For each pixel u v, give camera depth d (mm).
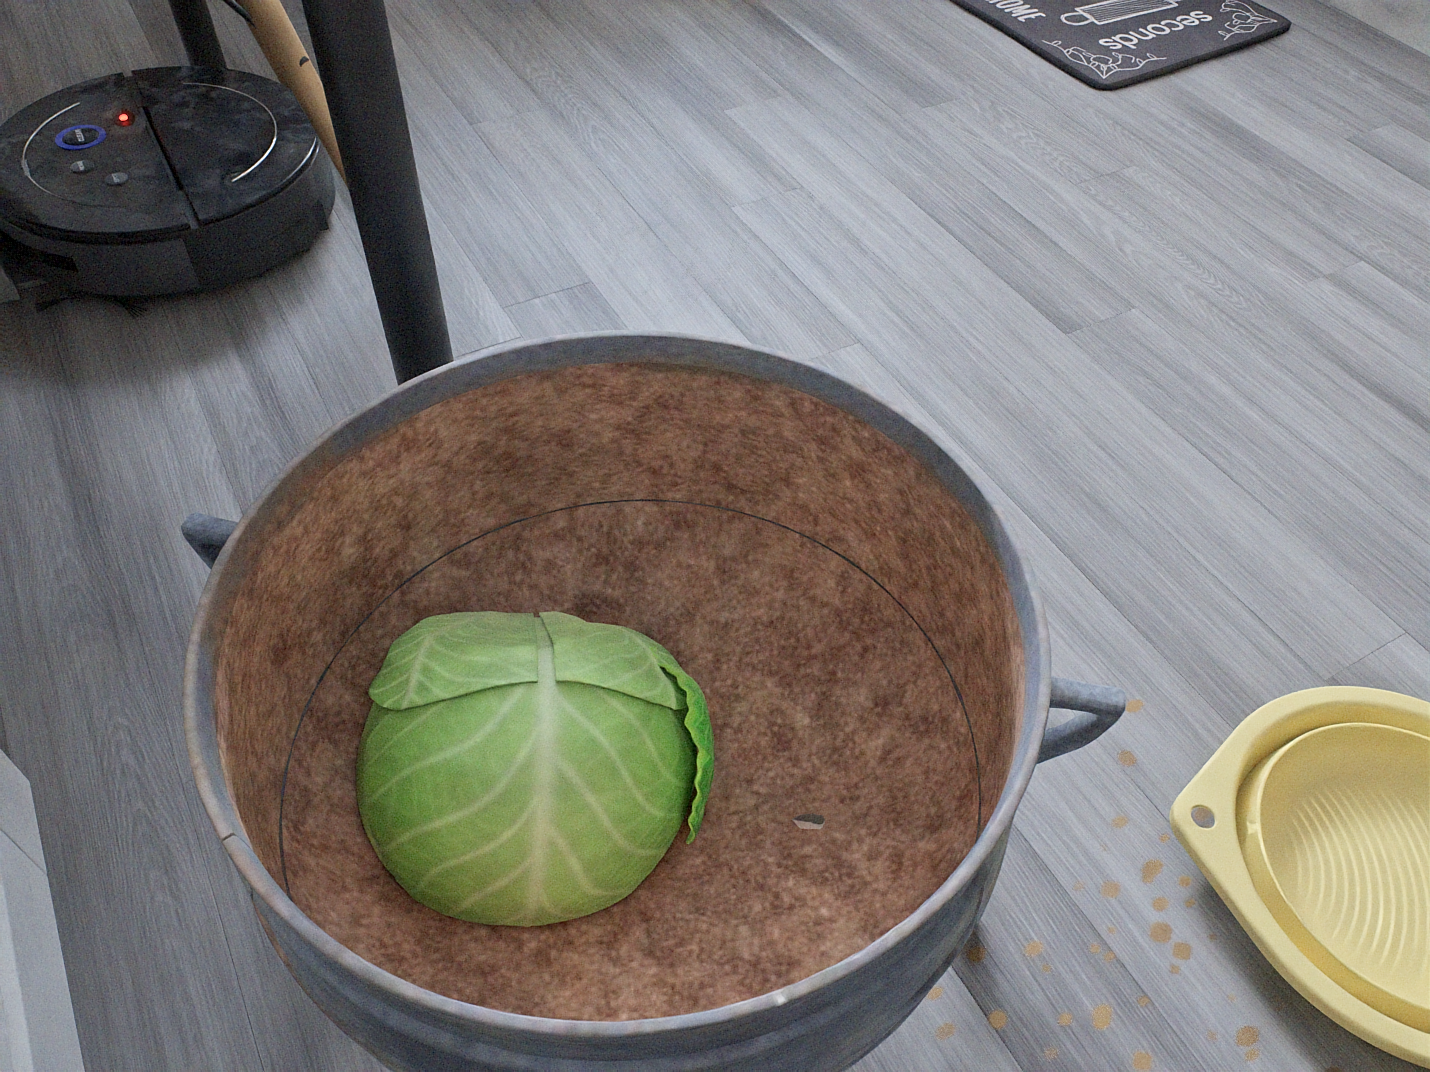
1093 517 983
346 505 595
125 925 710
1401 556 970
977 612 602
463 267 1172
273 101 1201
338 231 1203
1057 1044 690
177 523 927
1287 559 961
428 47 1478
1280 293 1213
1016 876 761
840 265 1207
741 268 1195
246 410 1018
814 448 656
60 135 1134
